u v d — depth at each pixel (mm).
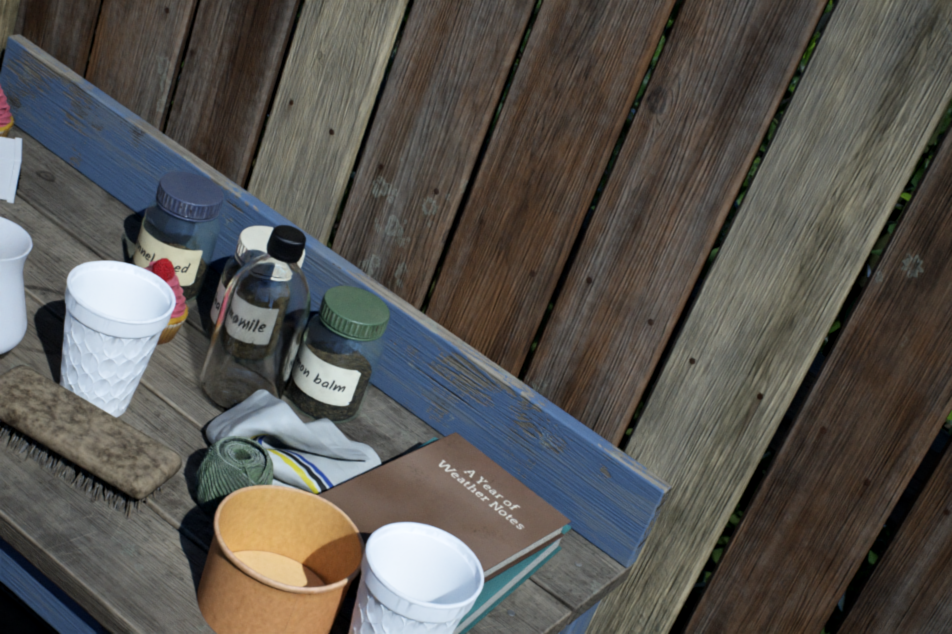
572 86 1369
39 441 1245
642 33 1320
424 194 1488
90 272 1330
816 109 1255
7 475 1244
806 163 1271
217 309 1474
